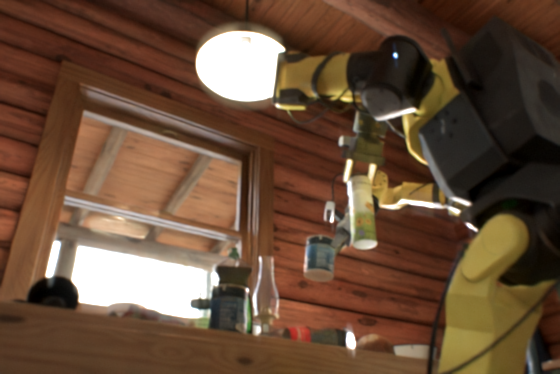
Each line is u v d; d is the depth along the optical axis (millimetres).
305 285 2442
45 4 2298
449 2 2616
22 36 2167
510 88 933
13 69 2097
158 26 2483
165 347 927
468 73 1036
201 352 961
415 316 2789
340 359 1132
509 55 955
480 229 995
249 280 2314
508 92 935
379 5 2396
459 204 1439
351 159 1322
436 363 1333
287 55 1163
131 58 2452
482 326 906
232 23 2594
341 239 1465
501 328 897
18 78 2081
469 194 1019
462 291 933
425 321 2826
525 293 984
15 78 2071
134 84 2401
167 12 2434
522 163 947
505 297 962
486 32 1021
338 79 1082
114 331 890
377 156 1341
